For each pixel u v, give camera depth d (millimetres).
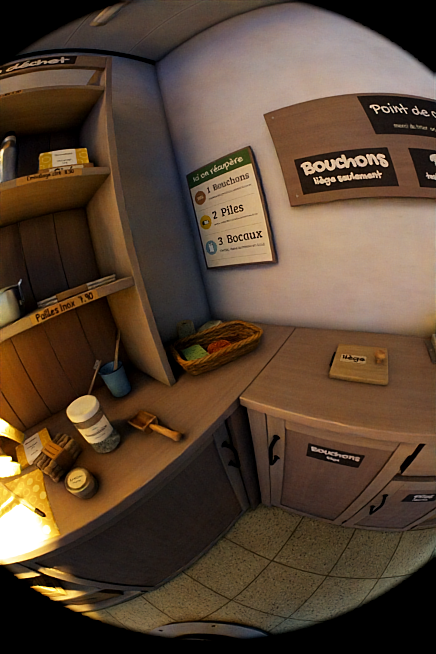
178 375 587
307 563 320
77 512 179
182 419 412
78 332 532
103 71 222
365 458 304
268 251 674
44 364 447
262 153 553
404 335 460
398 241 407
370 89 190
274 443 437
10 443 307
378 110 216
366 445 289
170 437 342
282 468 496
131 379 607
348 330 616
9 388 353
